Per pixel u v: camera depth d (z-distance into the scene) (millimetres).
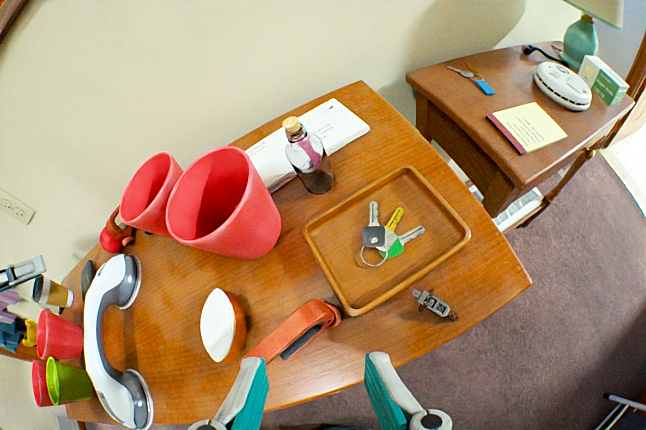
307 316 169
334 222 261
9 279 122
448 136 414
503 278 195
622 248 678
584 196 869
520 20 332
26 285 366
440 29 343
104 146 289
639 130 814
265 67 324
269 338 169
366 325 214
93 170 307
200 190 251
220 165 245
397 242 232
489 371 736
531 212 733
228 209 291
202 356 237
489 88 321
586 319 653
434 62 411
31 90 135
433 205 239
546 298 773
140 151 337
